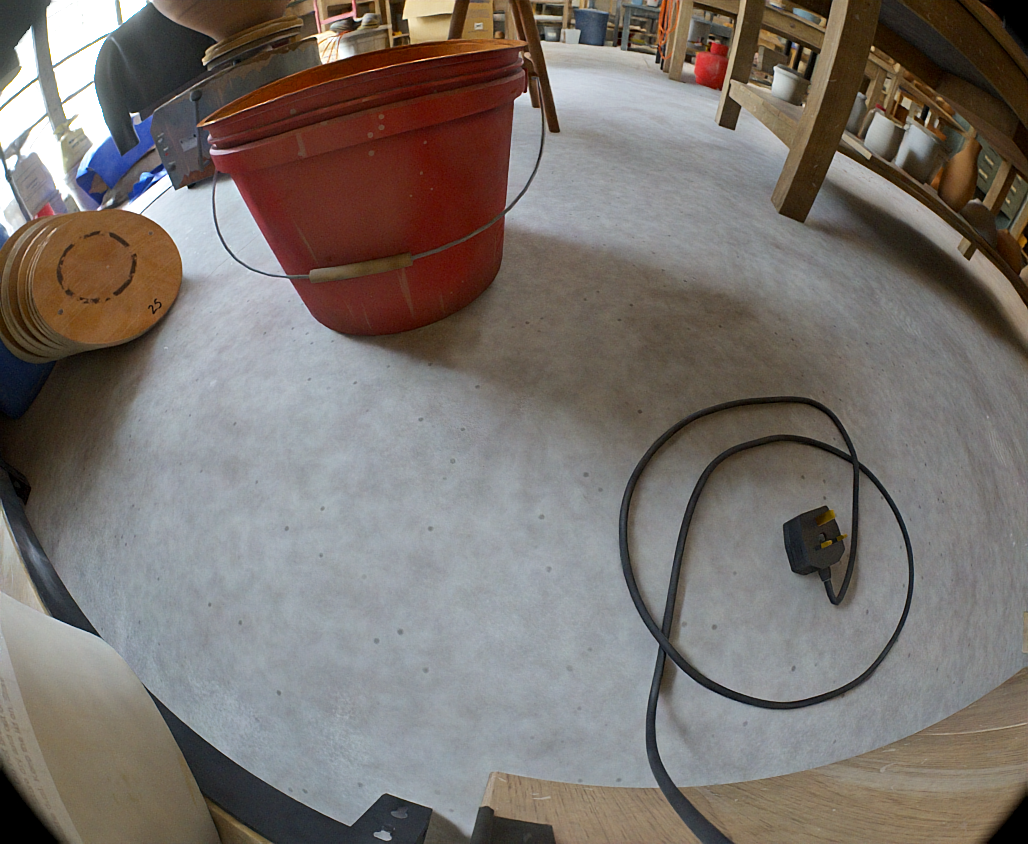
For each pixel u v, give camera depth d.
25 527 0.165
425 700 0.226
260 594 0.257
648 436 0.343
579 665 0.243
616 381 0.375
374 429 0.344
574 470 0.325
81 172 0.694
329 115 0.183
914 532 0.276
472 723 0.219
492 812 0.104
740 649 0.241
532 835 0.092
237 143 0.187
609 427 0.348
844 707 0.196
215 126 0.169
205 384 0.372
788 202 0.591
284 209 0.247
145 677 0.190
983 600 0.207
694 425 0.350
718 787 0.144
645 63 2.092
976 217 0.416
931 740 0.093
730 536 0.292
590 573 0.280
